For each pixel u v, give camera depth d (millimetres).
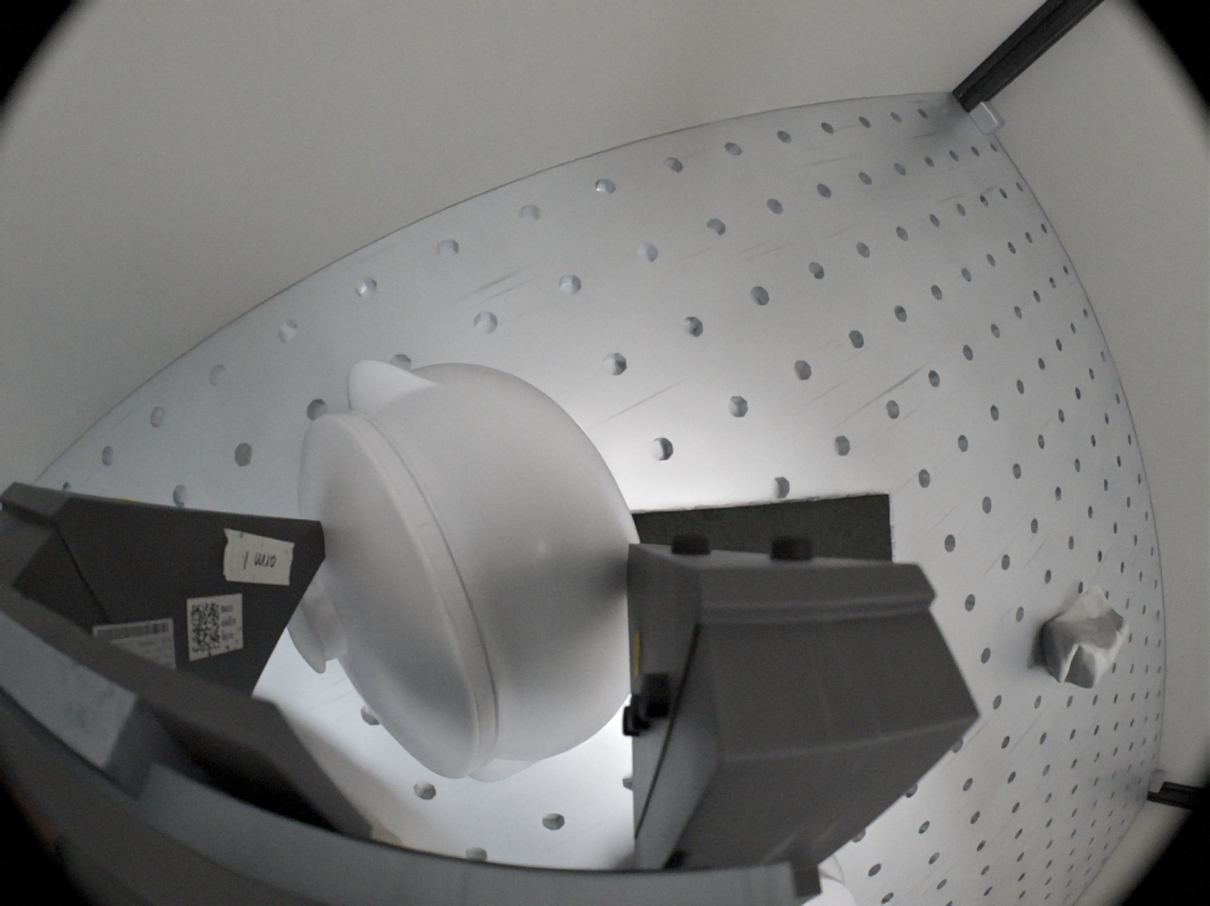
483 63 185
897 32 265
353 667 144
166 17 75
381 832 226
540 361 280
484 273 282
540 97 227
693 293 301
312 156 183
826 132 346
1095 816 319
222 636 86
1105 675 336
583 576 130
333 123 172
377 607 123
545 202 295
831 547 280
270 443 249
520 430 139
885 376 318
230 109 130
